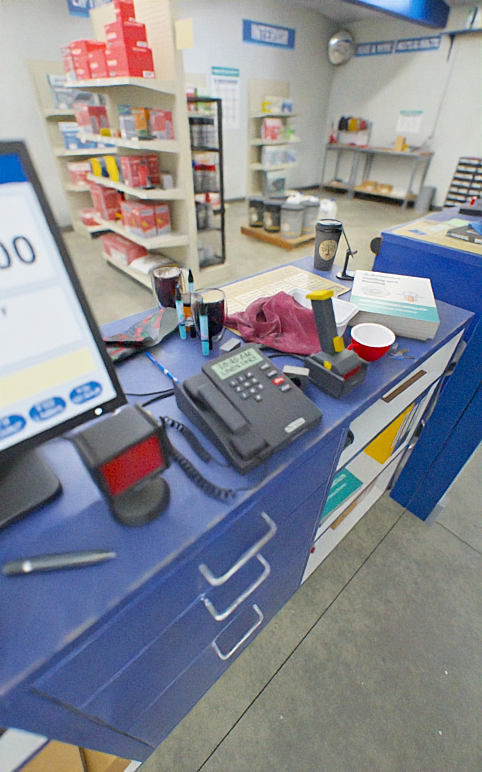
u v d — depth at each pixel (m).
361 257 4.258
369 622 1.226
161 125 2.591
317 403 0.653
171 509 0.476
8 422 0.420
